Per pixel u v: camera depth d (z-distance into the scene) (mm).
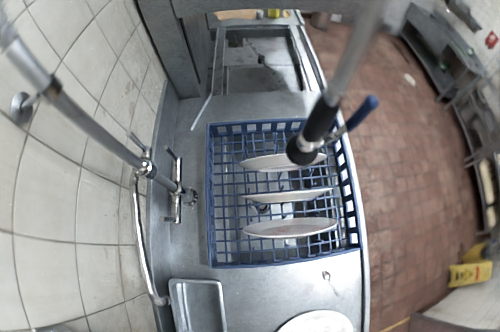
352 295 587
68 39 196
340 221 693
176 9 449
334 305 576
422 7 1793
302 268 633
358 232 586
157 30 514
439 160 1755
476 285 834
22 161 133
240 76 1049
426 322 887
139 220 348
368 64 2228
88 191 303
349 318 550
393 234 1482
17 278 69
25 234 118
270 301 588
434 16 1755
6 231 79
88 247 268
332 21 2595
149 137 617
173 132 806
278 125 828
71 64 227
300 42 1040
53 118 204
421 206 1567
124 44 408
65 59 206
